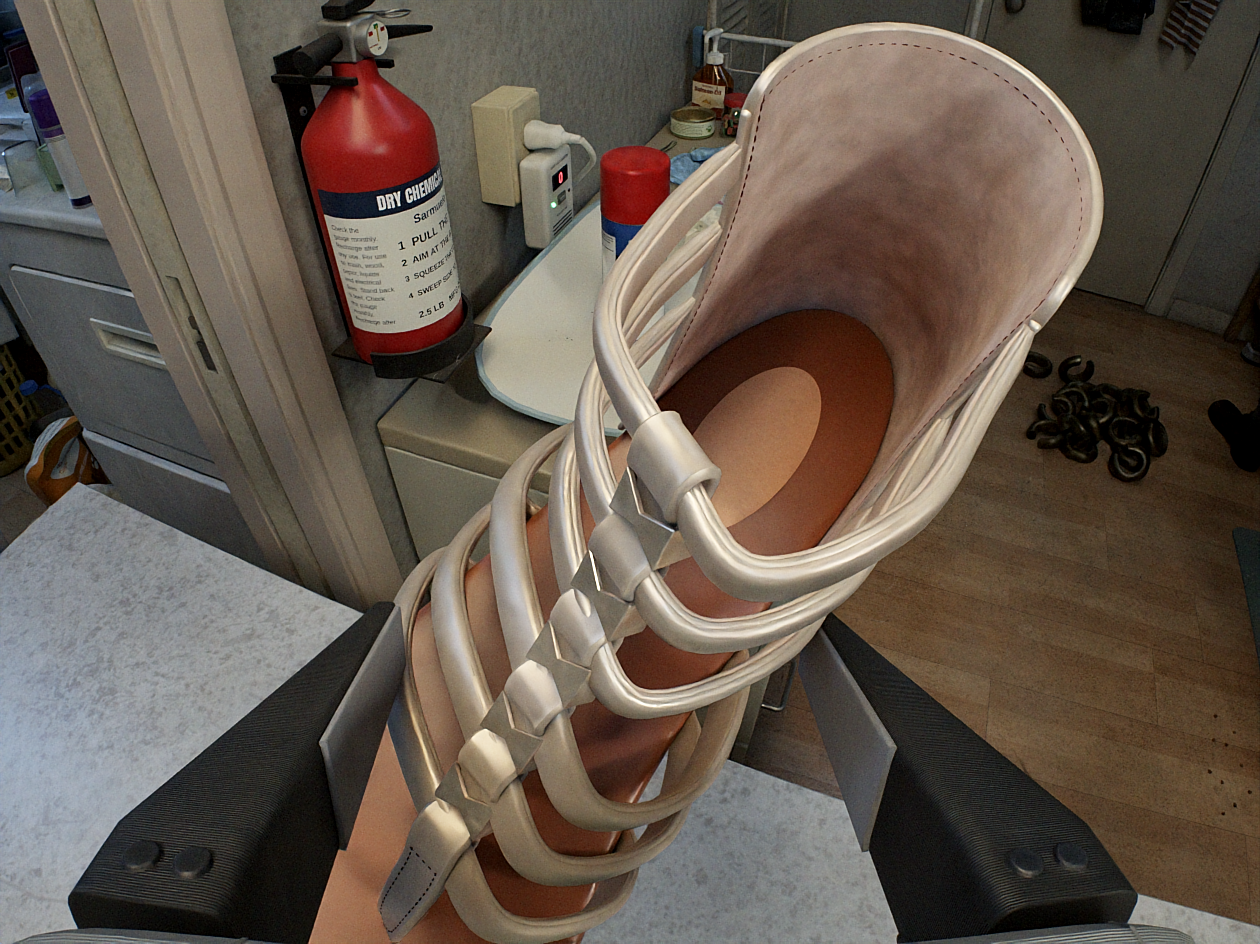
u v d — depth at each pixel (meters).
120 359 1.118
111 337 1.108
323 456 0.710
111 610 0.588
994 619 1.530
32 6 0.426
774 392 0.204
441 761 0.182
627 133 1.250
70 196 0.913
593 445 0.114
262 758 0.093
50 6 0.423
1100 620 1.518
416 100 0.702
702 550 0.090
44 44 0.447
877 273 0.192
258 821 0.082
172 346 0.643
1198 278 2.254
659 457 0.092
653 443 0.093
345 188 0.538
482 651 0.192
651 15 1.199
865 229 0.173
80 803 0.468
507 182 0.843
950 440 0.096
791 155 0.139
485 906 0.130
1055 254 0.113
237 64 0.476
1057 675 1.428
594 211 0.945
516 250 0.993
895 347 0.207
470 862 0.131
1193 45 1.782
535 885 0.173
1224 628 1.486
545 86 0.936
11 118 1.335
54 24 0.432
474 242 0.886
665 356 0.172
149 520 0.661
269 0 0.498
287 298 0.600
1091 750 1.308
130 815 0.079
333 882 0.171
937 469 0.094
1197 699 1.368
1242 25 1.720
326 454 0.712
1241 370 2.180
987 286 0.143
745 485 0.196
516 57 0.848
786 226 0.167
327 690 0.110
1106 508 1.751
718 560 0.088
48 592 0.599
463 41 0.742
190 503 1.360
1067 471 1.844
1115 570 1.613
